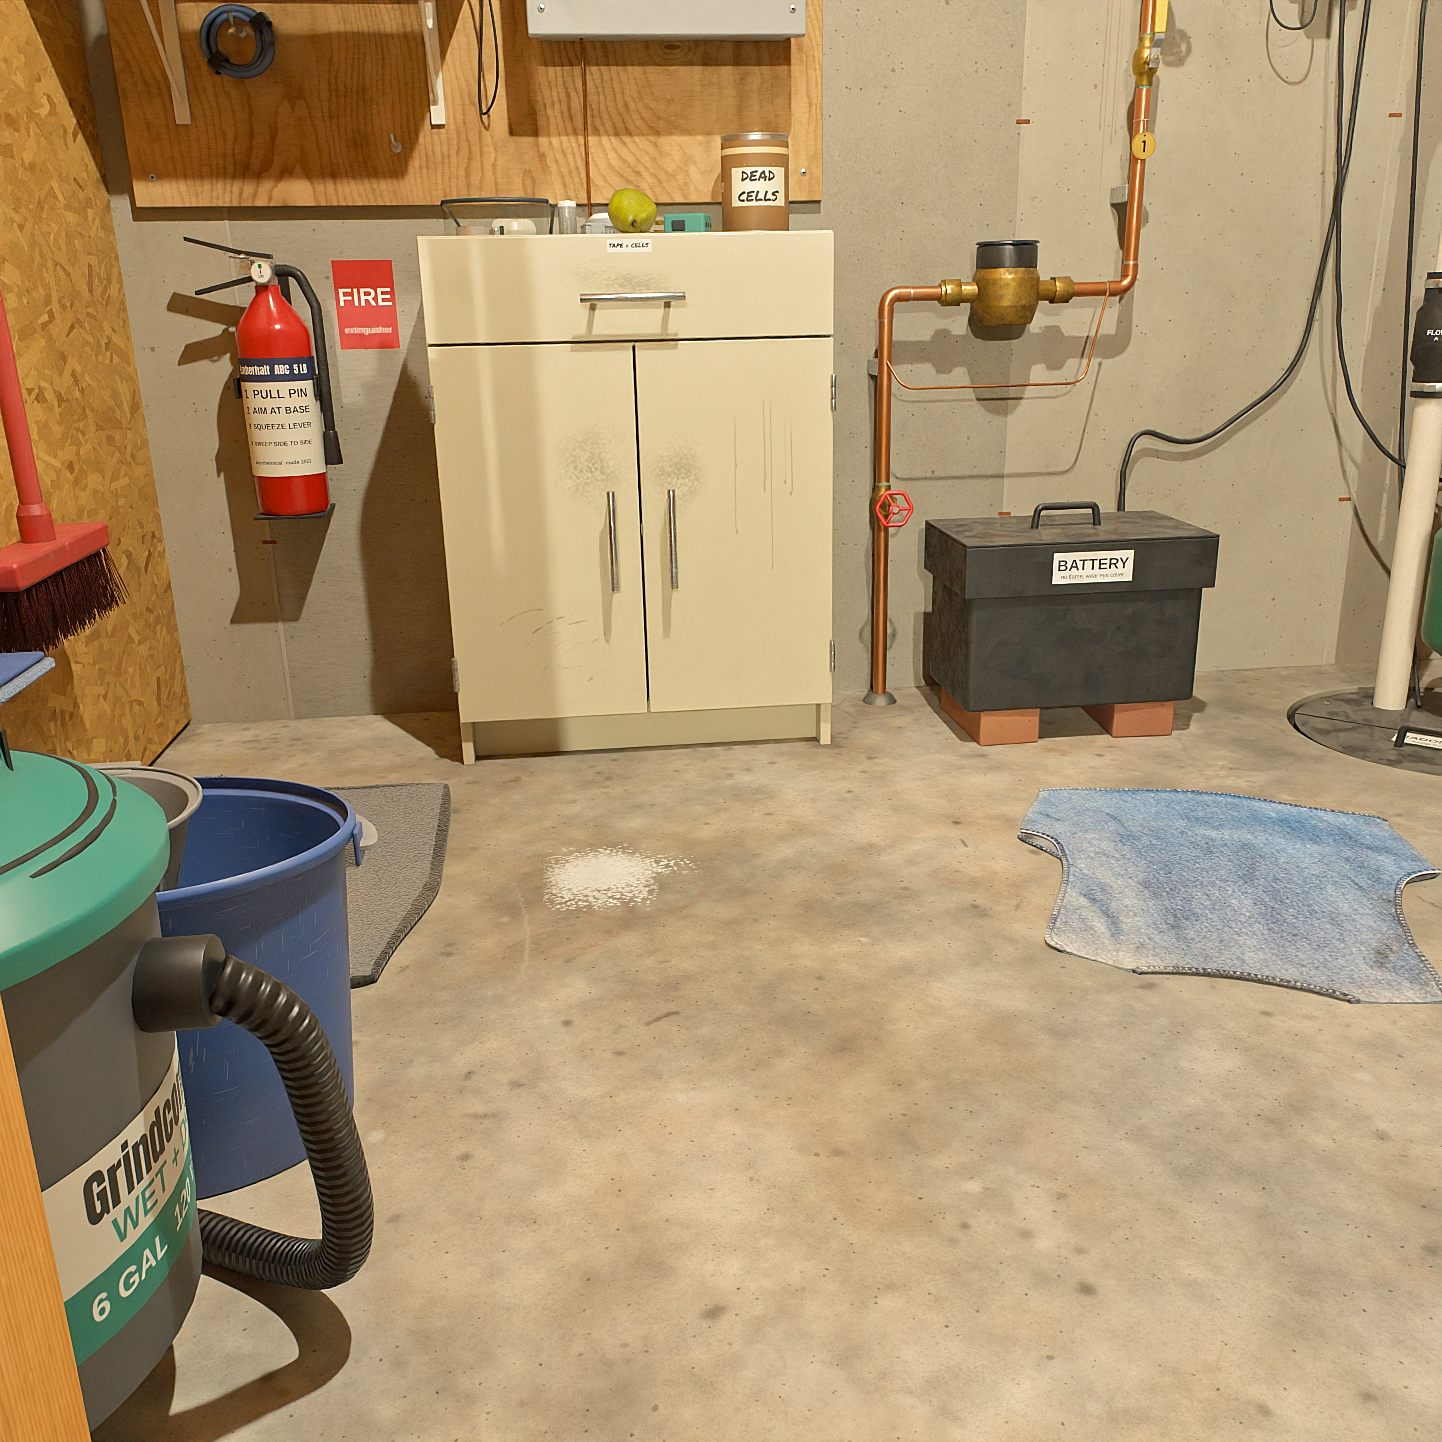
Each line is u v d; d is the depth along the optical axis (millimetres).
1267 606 2344
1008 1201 999
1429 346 1967
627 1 1814
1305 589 2342
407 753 2022
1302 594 2344
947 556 1985
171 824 992
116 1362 722
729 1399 826
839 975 1334
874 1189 1015
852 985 1314
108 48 1881
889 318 2032
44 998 646
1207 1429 799
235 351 2020
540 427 1810
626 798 1820
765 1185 1022
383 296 2019
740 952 1385
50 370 1681
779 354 1818
